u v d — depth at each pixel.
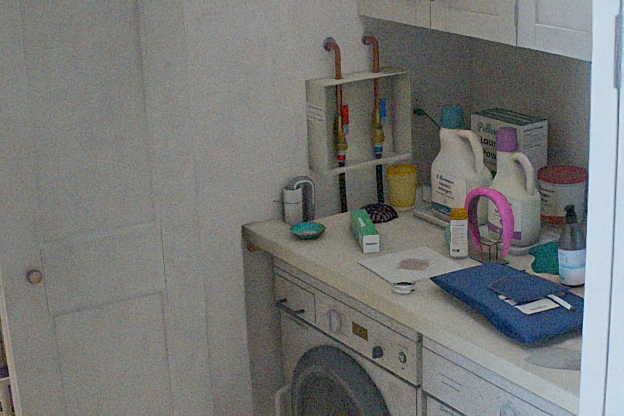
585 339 1.017
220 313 2.984
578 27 2.405
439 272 2.650
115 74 2.618
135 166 2.701
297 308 2.949
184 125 2.723
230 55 2.888
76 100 2.590
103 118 2.632
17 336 2.656
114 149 2.665
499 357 2.228
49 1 2.499
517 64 3.146
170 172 2.737
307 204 3.082
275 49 2.954
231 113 2.856
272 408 3.235
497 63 3.215
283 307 2.942
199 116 2.810
